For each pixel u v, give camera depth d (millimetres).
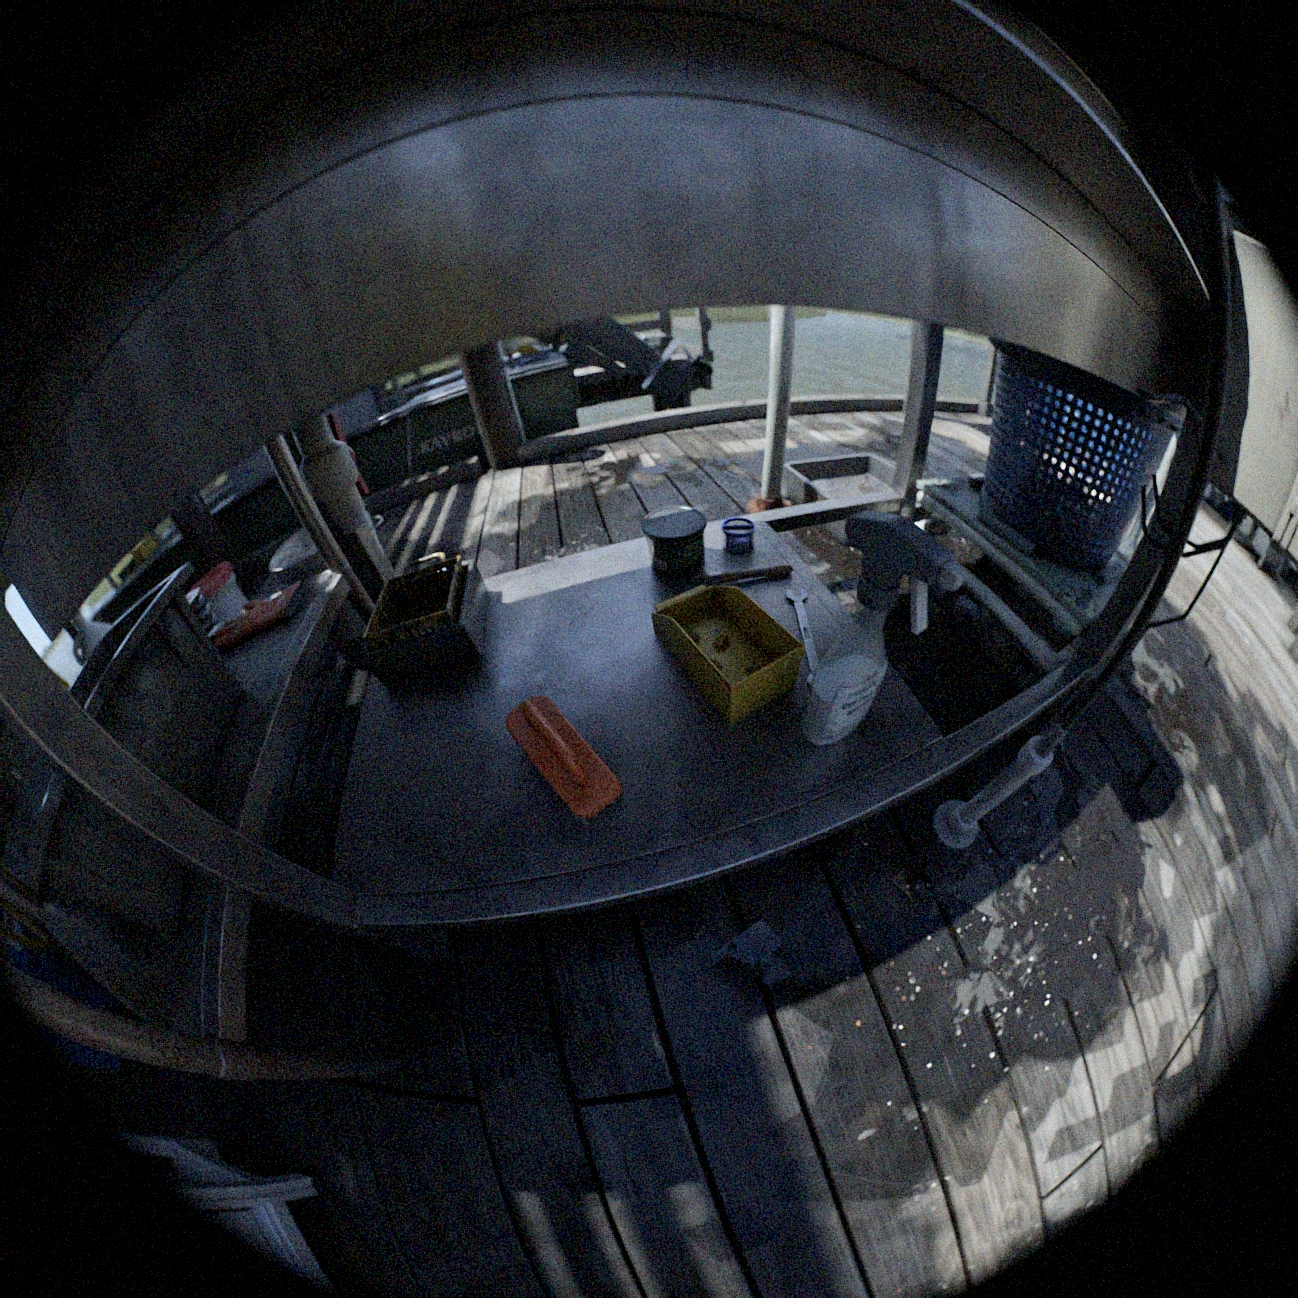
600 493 1481
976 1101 174
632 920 515
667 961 452
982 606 829
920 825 522
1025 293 97
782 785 408
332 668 982
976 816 441
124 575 1514
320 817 645
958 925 391
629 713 503
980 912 392
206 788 326
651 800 418
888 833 527
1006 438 512
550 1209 153
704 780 427
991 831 475
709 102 51
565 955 469
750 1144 232
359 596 726
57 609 65
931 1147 149
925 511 1013
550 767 410
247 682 477
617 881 361
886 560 275
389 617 632
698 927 483
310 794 686
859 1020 338
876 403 2019
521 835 402
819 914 465
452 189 61
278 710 427
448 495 1764
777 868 528
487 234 74
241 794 325
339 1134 178
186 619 347
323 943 452
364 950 456
